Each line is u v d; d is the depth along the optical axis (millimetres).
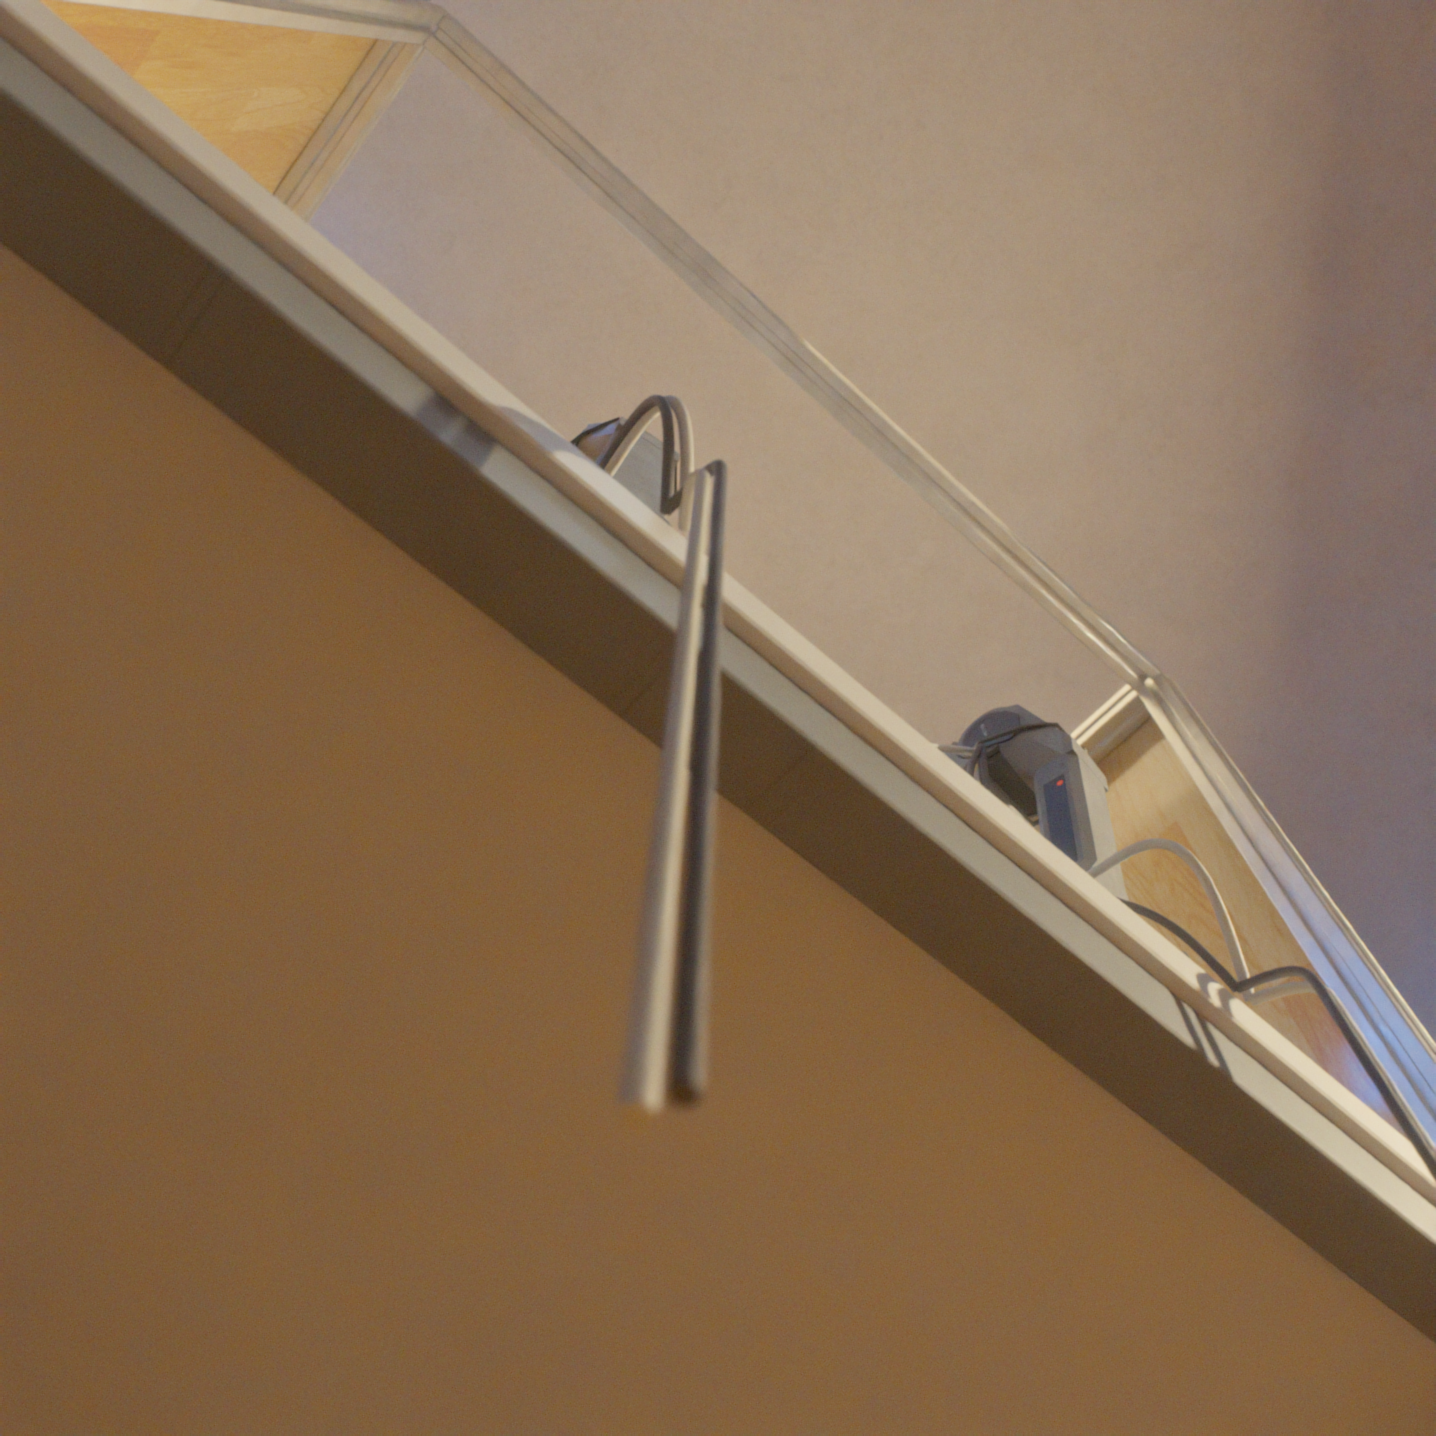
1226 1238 746
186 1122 713
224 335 481
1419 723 2526
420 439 497
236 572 572
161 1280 768
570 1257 757
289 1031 685
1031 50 2018
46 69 485
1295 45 2013
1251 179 2098
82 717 604
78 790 621
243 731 607
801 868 638
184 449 548
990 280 2169
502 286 2179
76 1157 725
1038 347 2217
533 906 649
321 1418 821
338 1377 804
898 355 2224
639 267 2164
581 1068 694
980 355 2223
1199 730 1549
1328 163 2086
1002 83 2039
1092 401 2256
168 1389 810
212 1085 702
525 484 529
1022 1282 763
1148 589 2408
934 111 2057
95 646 588
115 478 554
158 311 477
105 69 500
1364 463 2301
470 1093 703
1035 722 1064
